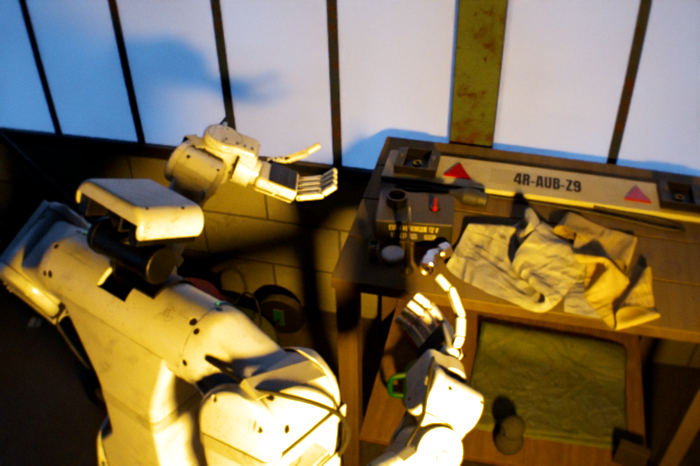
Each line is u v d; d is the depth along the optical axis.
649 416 2.121
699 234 1.605
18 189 2.596
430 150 1.854
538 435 1.888
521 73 1.837
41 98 2.335
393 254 1.564
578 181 1.767
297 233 2.351
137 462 0.970
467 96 1.875
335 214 2.256
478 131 1.933
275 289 2.553
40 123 2.410
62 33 2.141
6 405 2.227
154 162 2.322
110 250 0.799
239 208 2.350
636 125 1.835
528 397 1.991
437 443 0.995
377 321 2.509
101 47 2.137
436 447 0.994
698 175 1.872
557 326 2.216
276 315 2.398
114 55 2.144
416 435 1.008
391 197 1.647
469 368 2.095
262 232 2.391
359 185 2.159
